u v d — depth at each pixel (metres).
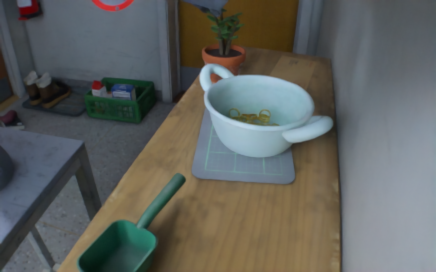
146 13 2.038
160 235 0.445
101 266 0.391
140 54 2.221
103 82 2.317
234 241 0.440
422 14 0.257
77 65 2.415
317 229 0.457
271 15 2.003
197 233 0.450
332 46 1.014
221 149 0.603
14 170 0.578
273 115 0.674
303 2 1.744
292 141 0.509
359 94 0.500
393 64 0.335
